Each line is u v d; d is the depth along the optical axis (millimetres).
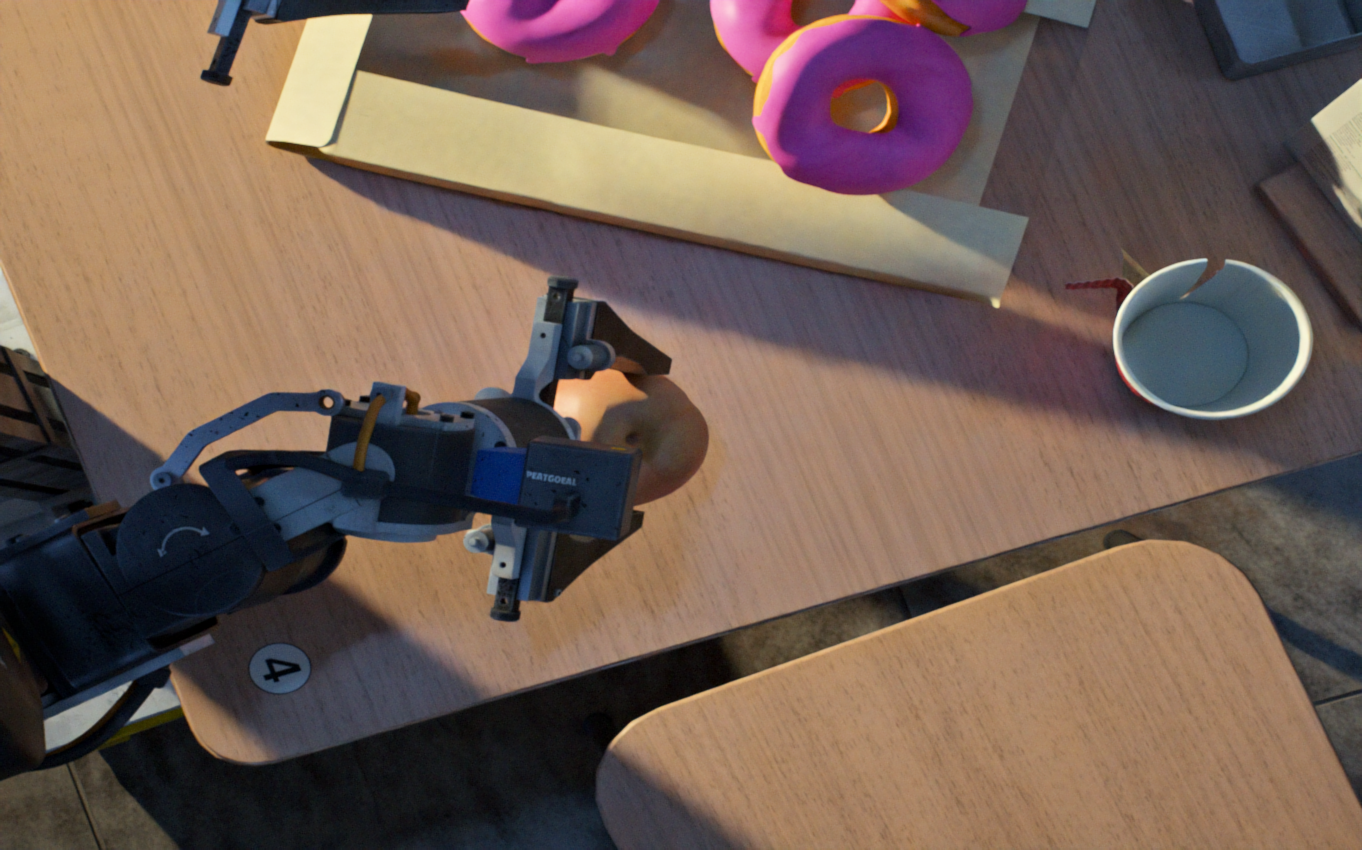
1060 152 1536
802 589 1517
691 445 1412
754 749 1808
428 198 1534
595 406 1397
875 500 1521
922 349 1527
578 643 1515
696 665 2260
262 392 1525
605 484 1229
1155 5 1542
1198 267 1438
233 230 1532
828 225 1491
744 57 1474
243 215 1533
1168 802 1805
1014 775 1807
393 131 1508
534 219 1533
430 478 1222
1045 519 1520
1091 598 1816
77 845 2249
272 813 2251
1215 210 1533
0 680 1064
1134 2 1542
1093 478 1522
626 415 1399
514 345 1527
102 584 1255
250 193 1534
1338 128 1420
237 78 1539
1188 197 1534
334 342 1527
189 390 1525
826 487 1521
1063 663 1812
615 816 1805
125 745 2255
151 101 1538
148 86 1539
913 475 1522
